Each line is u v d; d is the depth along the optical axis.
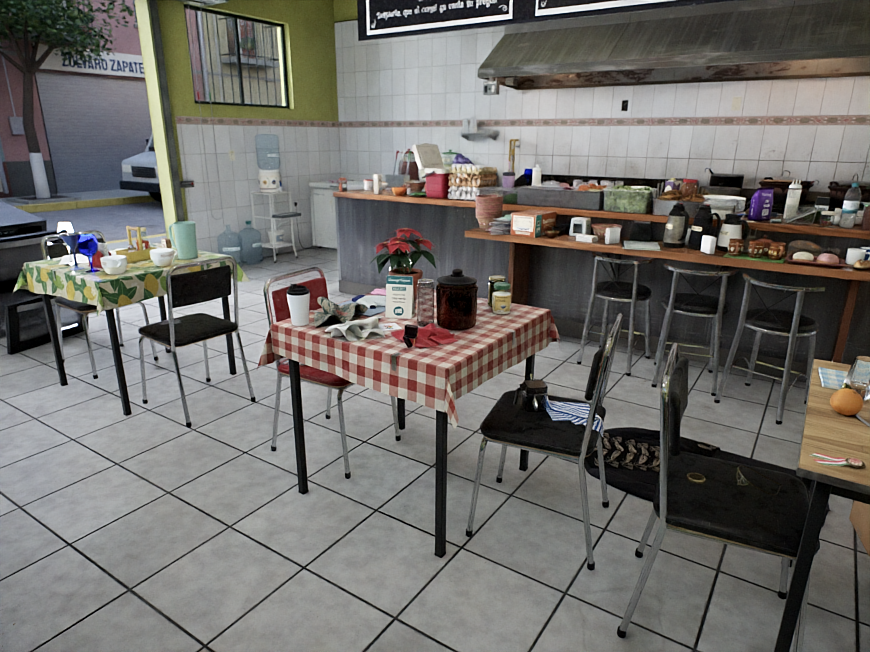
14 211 4.331
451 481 2.550
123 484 2.515
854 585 1.965
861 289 3.315
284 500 2.410
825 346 3.486
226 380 3.590
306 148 7.518
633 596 1.704
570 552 2.117
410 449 2.809
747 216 3.756
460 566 2.045
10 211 4.313
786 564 1.864
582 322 4.315
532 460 2.719
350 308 2.278
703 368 3.816
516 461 2.710
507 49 5.734
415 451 2.791
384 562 2.062
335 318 2.264
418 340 2.023
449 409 1.791
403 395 1.917
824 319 3.453
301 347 2.142
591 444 1.957
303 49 7.193
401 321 2.256
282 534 2.204
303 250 7.689
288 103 7.248
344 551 2.116
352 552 2.111
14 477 2.561
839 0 4.454
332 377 2.484
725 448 2.832
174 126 5.990
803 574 1.361
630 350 3.651
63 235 3.006
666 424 1.524
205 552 2.107
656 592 1.932
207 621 1.807
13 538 2.173
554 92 6.188
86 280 2.900
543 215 3.973
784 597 1.899
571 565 2.052
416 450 2.800
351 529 2.235
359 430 2.988
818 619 1.825
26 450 2.781
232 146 6.602
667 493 1.580
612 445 2.824
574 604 1.881
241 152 6.716
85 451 2.775
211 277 2.982
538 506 2.380
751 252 3.260
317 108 7.555
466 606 1.871
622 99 5.830
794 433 2.979
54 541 2.159
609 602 1.889
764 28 4.549
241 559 2.073
